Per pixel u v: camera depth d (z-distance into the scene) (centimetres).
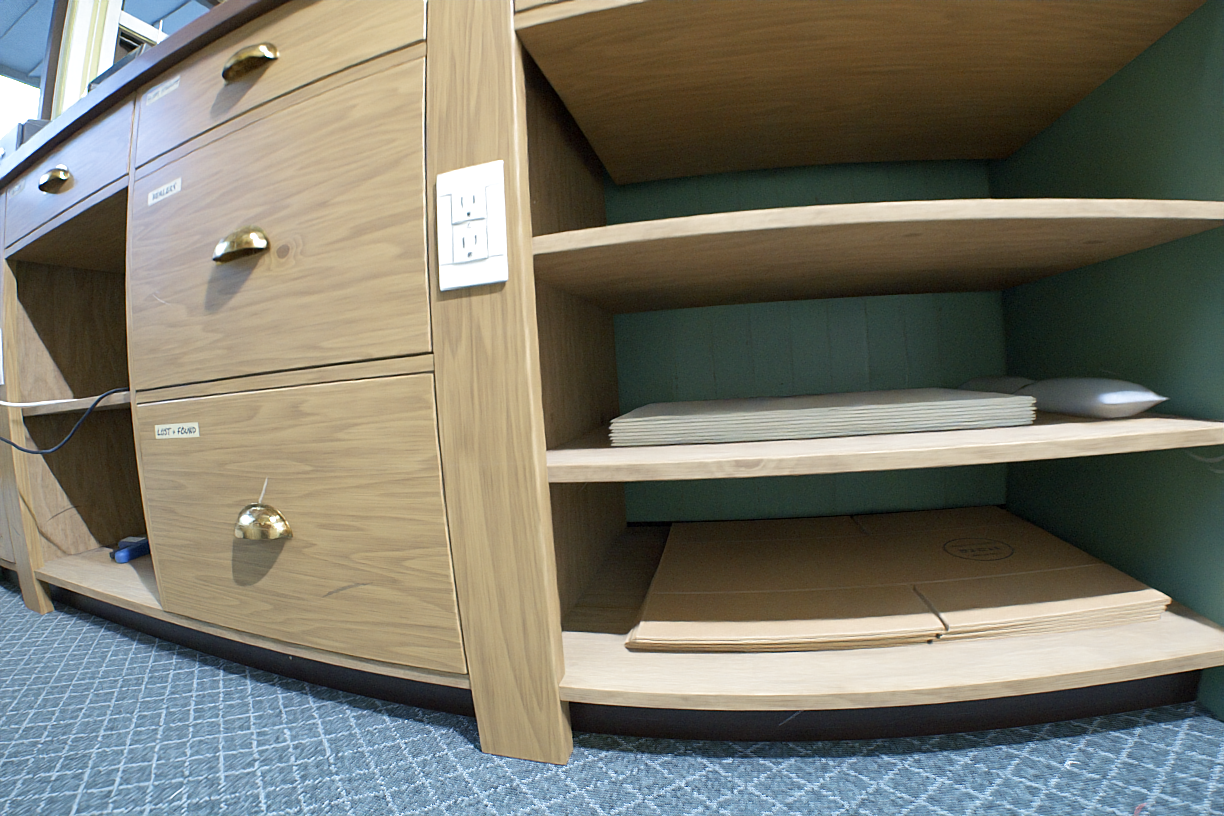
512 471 48.6
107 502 100.2
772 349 97.6
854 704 42.7
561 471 51.1
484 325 48.3
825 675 46.3
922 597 55.3
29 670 58.7
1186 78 35.7
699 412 62.0
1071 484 66.2
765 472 46.5
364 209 50.8
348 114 50.7
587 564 77.1
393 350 50.9
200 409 59.0
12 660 60.6
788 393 97.4
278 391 55.1
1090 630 42.9
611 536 93.0
